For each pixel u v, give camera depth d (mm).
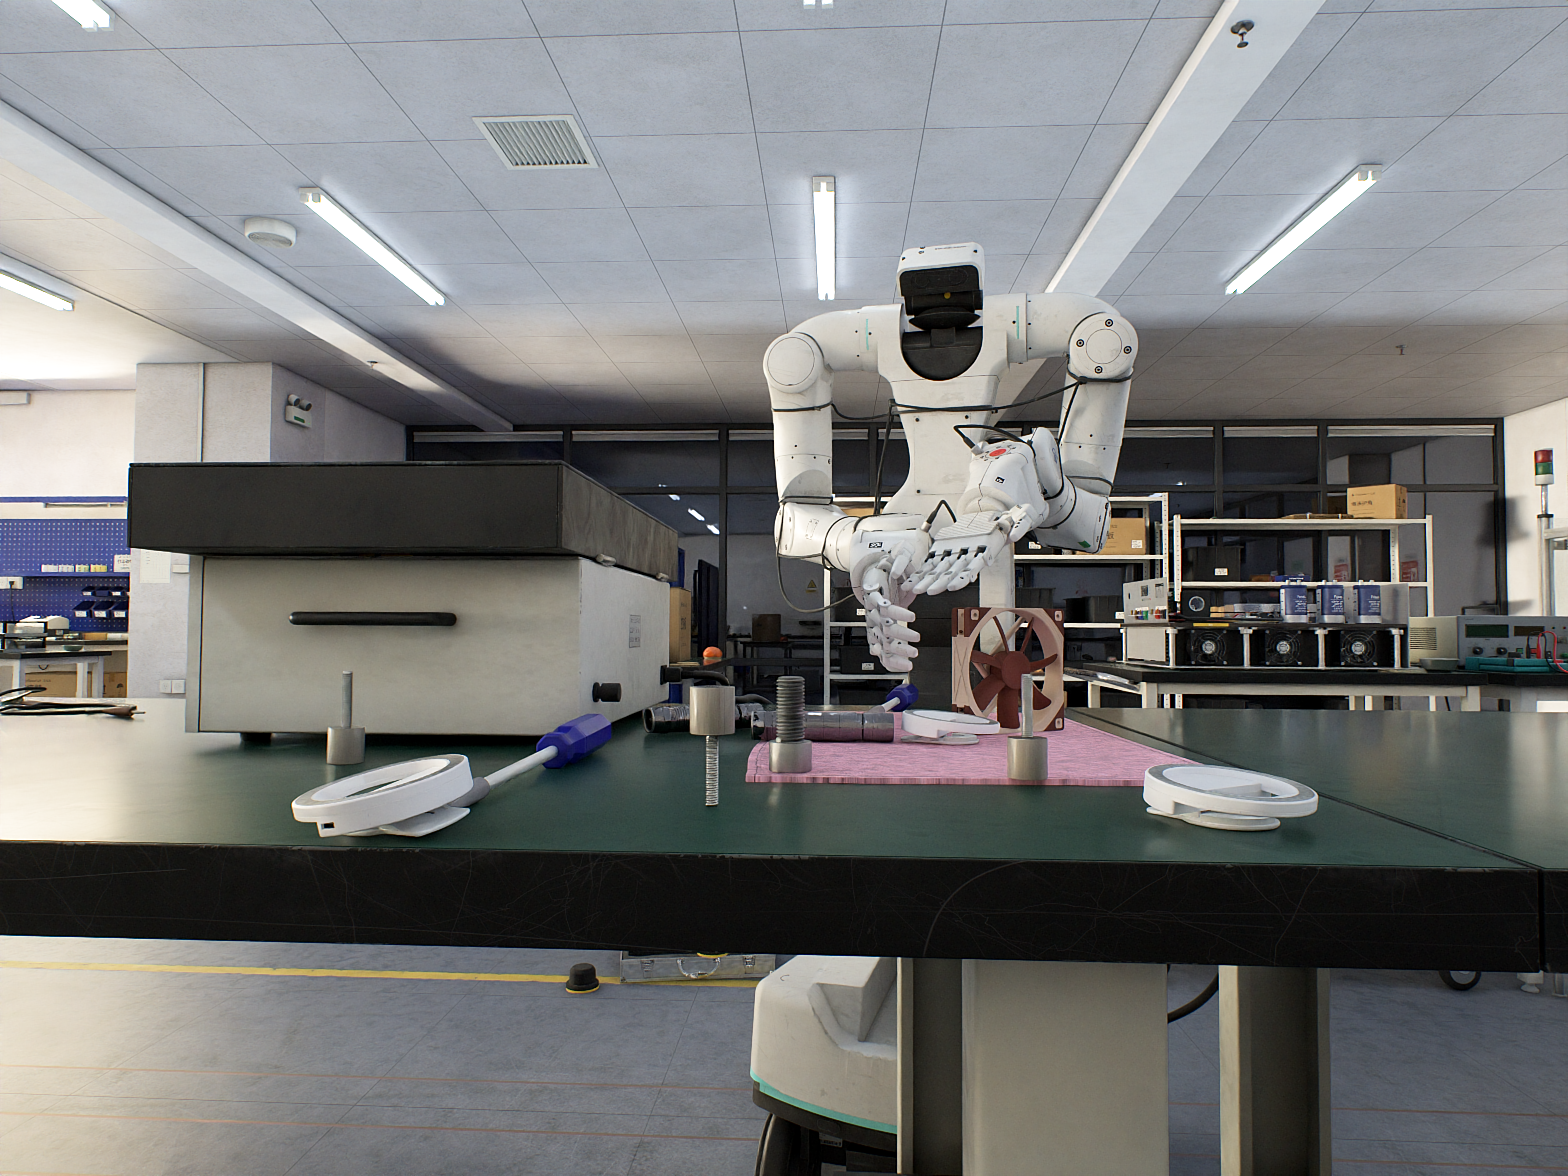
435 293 5171
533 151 3701
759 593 10044
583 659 850
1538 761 790
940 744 850
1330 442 9237
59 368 6812
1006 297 1461
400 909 458
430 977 2538
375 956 2698
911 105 3337
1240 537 9642
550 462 786
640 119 3438
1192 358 6416
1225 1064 1112
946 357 1482
